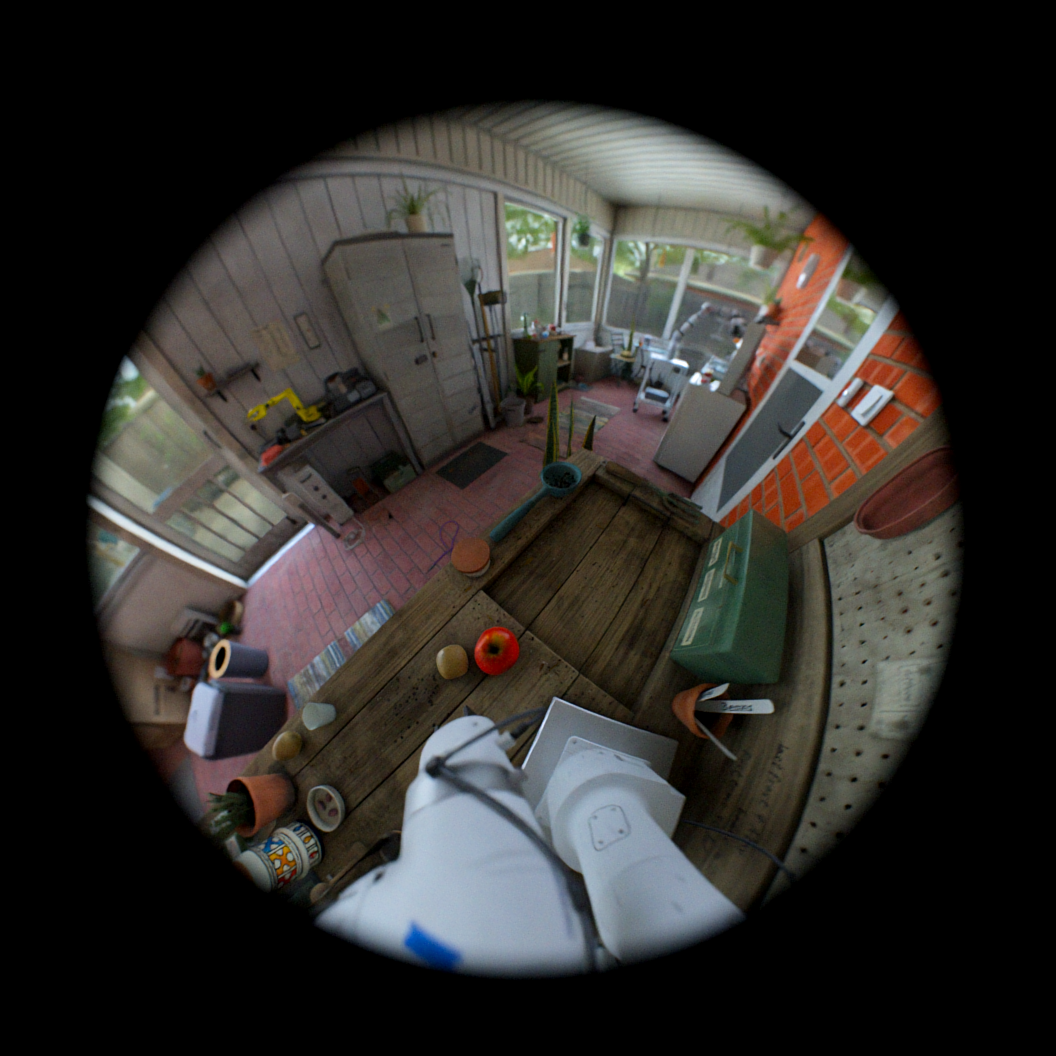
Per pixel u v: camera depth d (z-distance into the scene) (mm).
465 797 72
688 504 464
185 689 609
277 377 838
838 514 189
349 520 1606
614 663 320
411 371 1250
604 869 68
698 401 1254
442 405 1622
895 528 88
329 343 964
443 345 1287
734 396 1122
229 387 636
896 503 95
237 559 1148
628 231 1567
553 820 135
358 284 670
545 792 191
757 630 186
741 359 872
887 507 107
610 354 3061
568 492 454
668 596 377
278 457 875
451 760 94
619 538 453
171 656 628
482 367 1661
